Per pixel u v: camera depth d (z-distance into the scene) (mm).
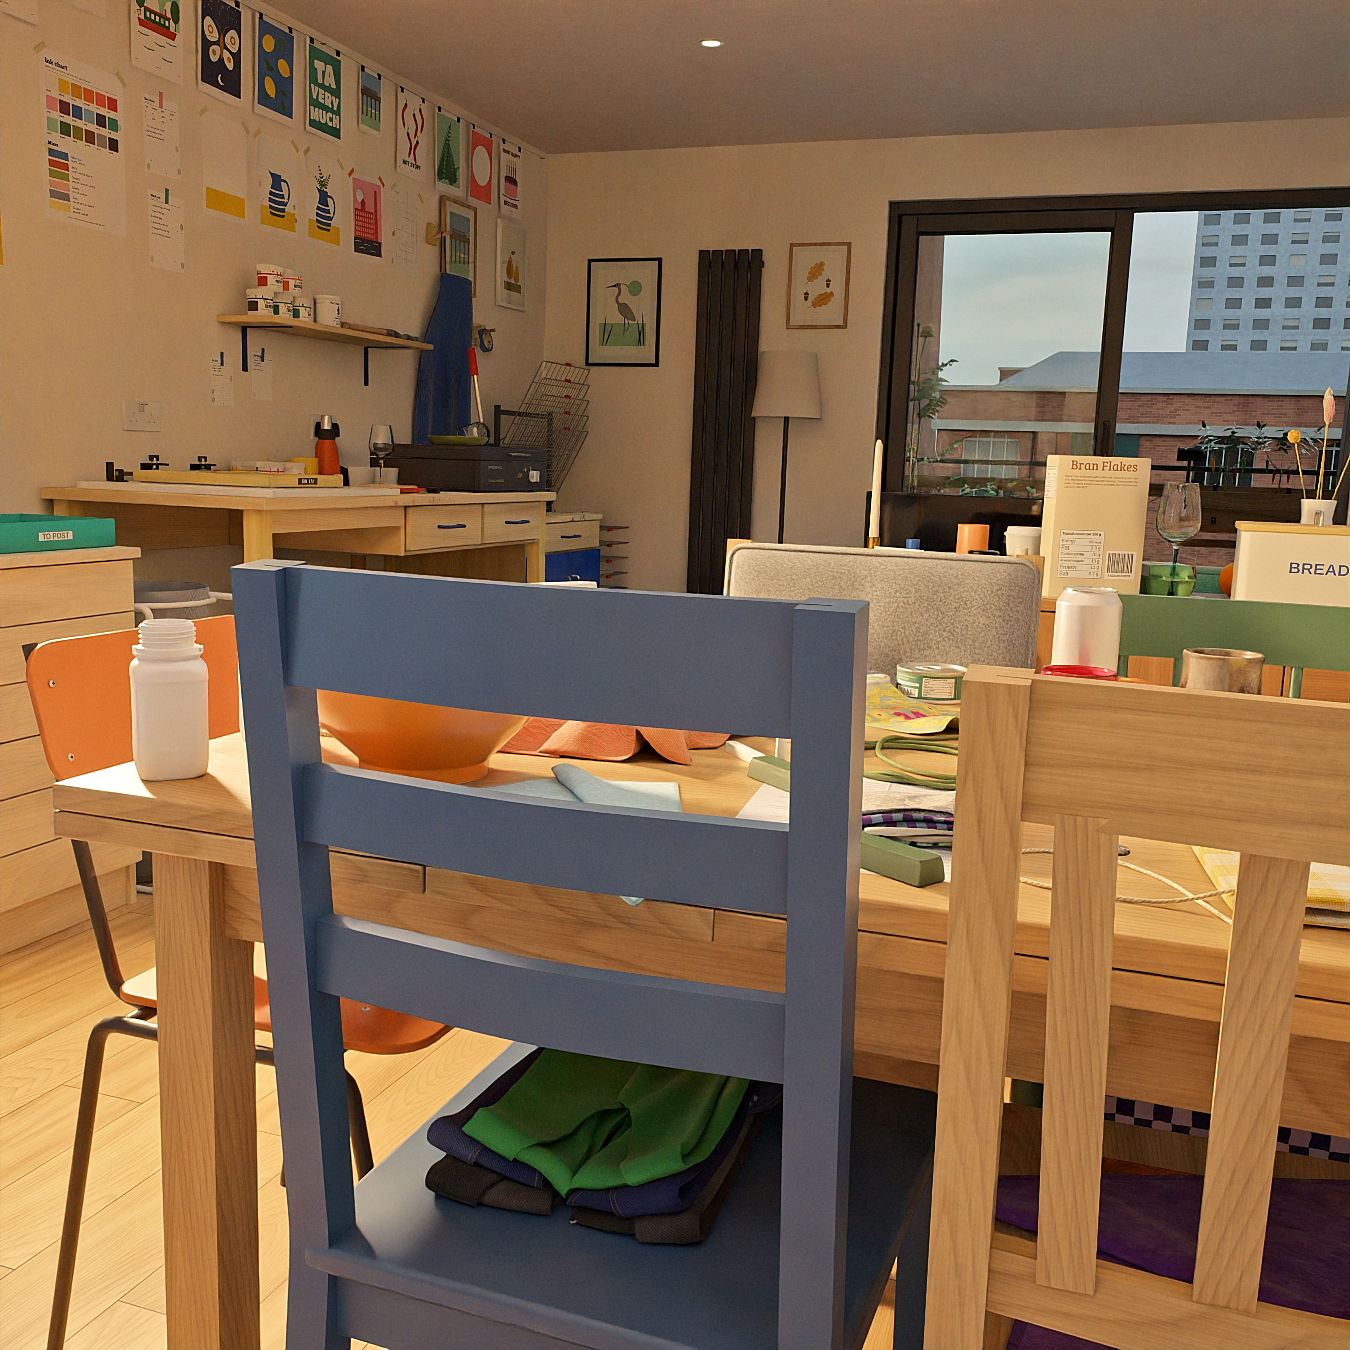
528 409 6183
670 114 5365
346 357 4781
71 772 1411
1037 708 689
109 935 1431
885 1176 1085
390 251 4988
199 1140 1128
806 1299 825
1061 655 1380
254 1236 1188
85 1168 1423
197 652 1098
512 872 817
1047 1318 772
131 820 1057
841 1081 784
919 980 913
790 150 5773
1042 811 695
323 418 4402
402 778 858
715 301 5897
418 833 843
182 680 1083
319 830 881
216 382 4139
